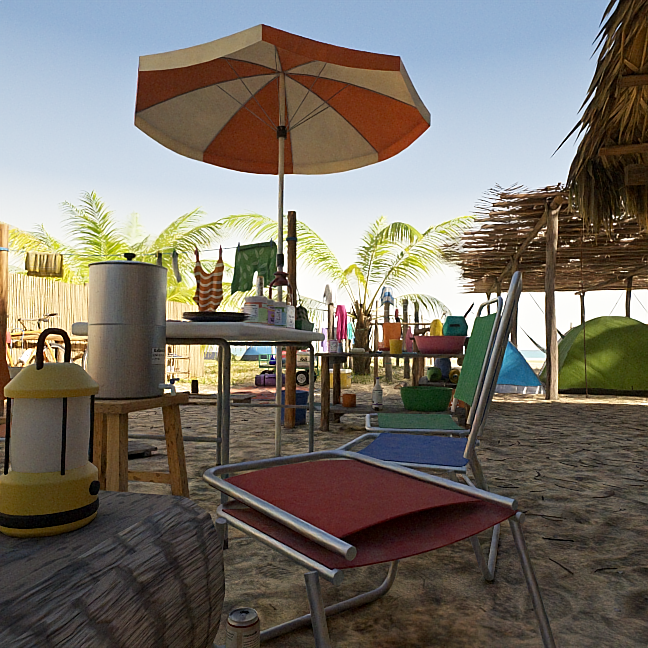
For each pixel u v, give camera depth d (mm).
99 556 585
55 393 632
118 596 559
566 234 8695
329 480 1194
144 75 2660
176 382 9607
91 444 705
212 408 5589
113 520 683
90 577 547
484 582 1482
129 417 4852
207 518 772
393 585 1459
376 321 7768
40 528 619
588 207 5615
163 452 3265
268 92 3257
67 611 489
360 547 925
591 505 2230
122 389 1422
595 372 7846
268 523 1020
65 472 642
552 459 3177
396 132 3328
